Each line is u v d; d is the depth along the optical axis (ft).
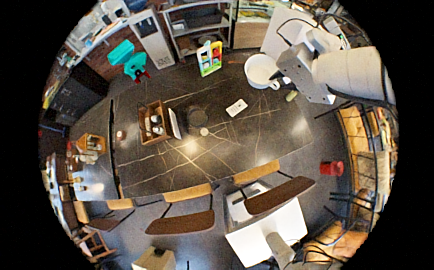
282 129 1.774
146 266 1.888
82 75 2.740
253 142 1.732
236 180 2.379
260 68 0.989
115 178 1.648
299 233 1.407
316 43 0.291
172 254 3.029
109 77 4.728
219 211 3.637
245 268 2.907
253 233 1.474
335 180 3.695
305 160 3.979
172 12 3.034
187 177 1.626
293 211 1.534
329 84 0.342
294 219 1.494
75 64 2.045
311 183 1.378
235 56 2.132
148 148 1.722
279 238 1.238
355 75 0.193
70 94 2.630
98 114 1.899
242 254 1.367
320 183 3.725
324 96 0.500
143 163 1.667
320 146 4.090
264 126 1.787
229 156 1.691
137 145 1.733
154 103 1.698
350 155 2.734
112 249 2.556
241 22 3.485
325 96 0.492
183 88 1.954
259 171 2.401
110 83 5.037
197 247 3.255
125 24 2.231
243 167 1.653
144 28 2.724
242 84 1.962
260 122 1.802
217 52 1.635
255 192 3.159
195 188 2.354
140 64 3.427
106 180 1.576
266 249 1.372
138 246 3.087
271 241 1.254
